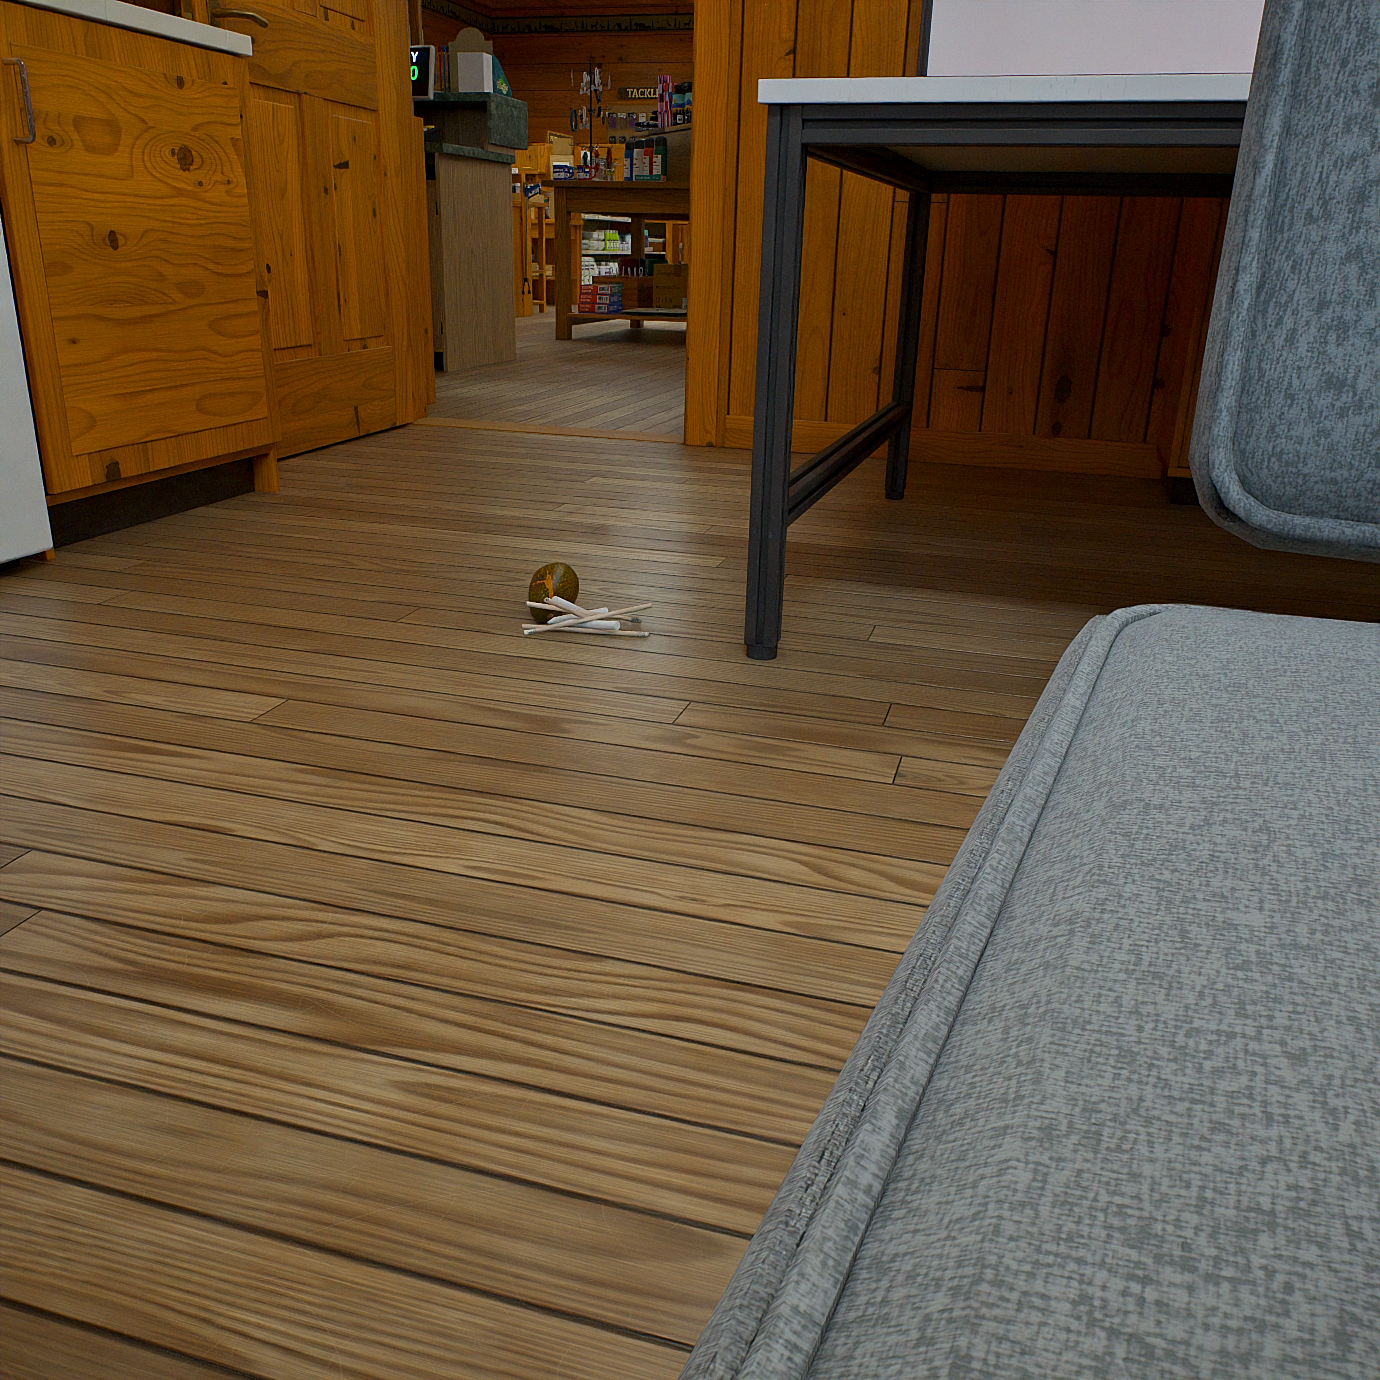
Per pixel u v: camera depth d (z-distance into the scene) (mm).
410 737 1386
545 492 2760
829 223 3181
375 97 3278
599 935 1000
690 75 13590
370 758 1327
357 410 3368
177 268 2263
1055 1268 101
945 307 3168
